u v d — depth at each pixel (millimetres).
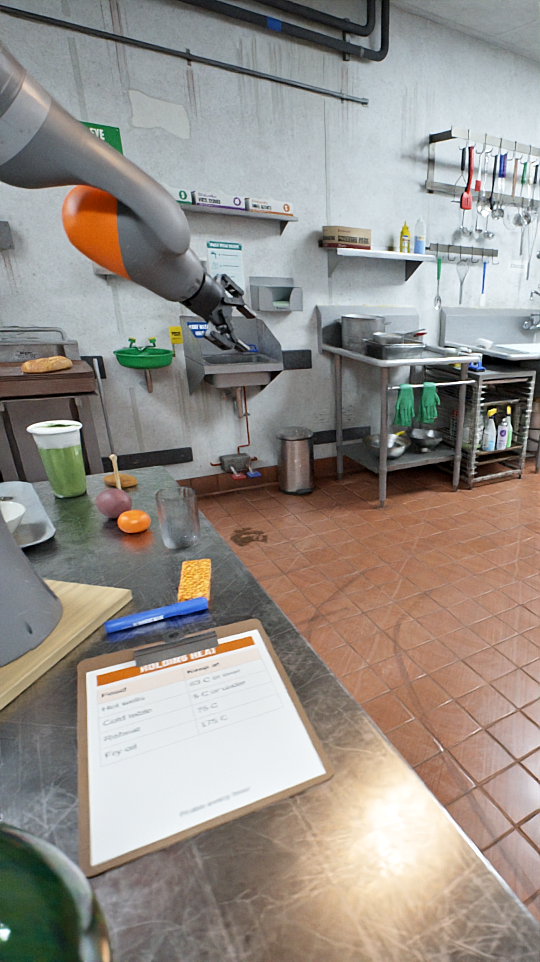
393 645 2224
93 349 2873
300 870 481
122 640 752
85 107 2513
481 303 4076
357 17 3030
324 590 2569
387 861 493
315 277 3417
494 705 1948
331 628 2304
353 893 466
